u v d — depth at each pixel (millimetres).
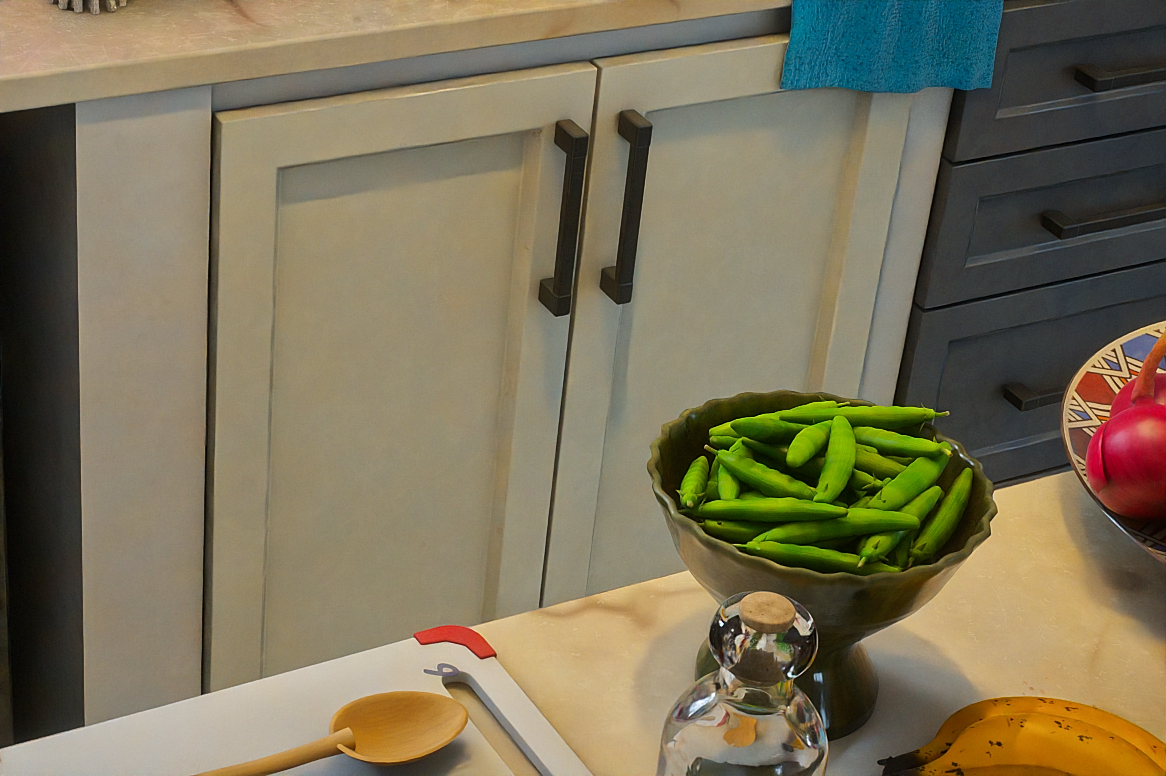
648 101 2033
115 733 1116
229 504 2028
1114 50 2293
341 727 1114
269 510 2071
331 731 1106
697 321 2211
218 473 2006
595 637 1230
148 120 1816
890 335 2350
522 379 2122
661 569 2358
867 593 1087
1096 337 2499
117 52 1784
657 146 2081
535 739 1141
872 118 2173
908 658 1240
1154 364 1309
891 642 1250
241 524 2046
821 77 2107
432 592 2218
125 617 2050
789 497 1109
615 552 2313
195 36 1822
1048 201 2355
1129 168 2383
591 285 2107
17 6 1838
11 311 2046
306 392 2025
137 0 1870
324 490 2090
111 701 2090
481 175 2001
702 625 1247
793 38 2069
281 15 1872
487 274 2059
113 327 1895
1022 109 2269
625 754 1153
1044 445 2539
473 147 1982
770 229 2198
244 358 1959
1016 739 1124
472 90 1936
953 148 2250
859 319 2299
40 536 2101
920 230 2296
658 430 2258
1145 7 2277
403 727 1131
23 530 2149
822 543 1110
